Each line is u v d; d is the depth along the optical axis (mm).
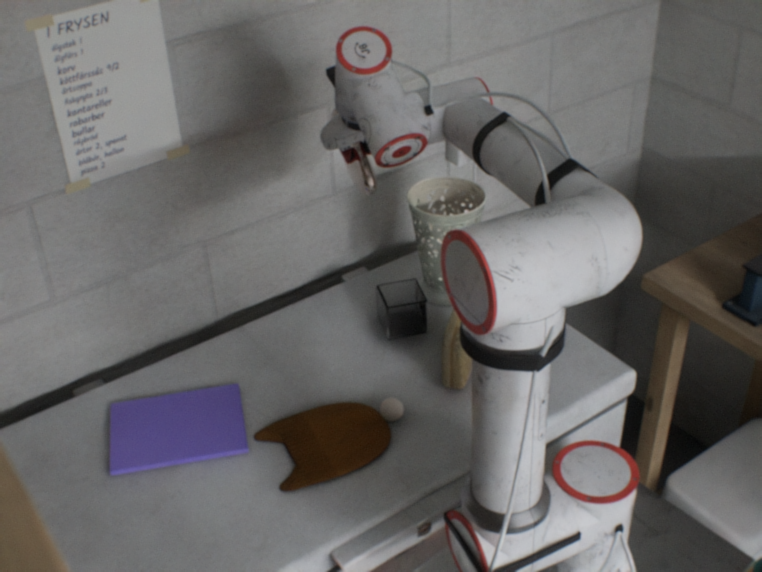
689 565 1417
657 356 2032
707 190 2396
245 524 1472
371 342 1824
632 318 2812
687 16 2247
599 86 2312
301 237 1983
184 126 1699
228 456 1592
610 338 2889
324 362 1781
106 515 1495
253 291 1975
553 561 1265
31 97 1510
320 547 1432
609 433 1783
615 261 1026
